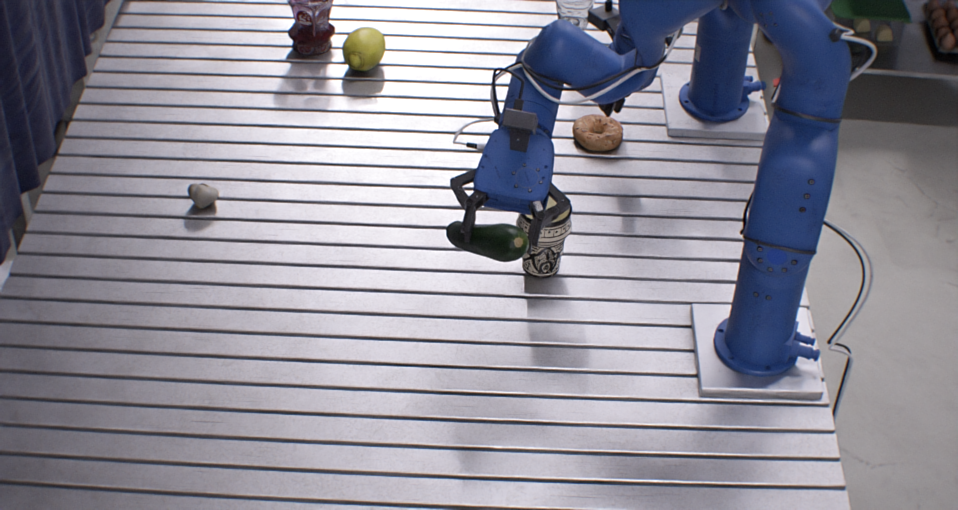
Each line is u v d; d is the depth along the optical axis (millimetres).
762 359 1999
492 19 2736
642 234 2261
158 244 2201
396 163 2378
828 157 1716
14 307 2080
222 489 1835
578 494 1851
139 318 2073
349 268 2185
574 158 2405
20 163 2249
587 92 1946
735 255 2228
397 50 2647
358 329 2073
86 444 1883
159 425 1915
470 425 1938
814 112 1729
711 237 2261
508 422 1953
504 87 2560
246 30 2684
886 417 3150
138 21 2695
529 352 2049
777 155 1712
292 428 1921
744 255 1925
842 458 3053
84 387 1963
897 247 3608
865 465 3039
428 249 2223
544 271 2162
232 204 2281
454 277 2166
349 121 2464
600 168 2387
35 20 2279
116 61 2588
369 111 2491
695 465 1895
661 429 1956
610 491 1856
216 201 2286
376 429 1926
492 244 1842
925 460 3053
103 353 2015
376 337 2066
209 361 2012
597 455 1917
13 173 2193
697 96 2476
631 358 2046
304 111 2493
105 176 2337
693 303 2147
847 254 3580
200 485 1839
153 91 2517
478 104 2516
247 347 2036
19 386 1958
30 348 2028
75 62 2512
